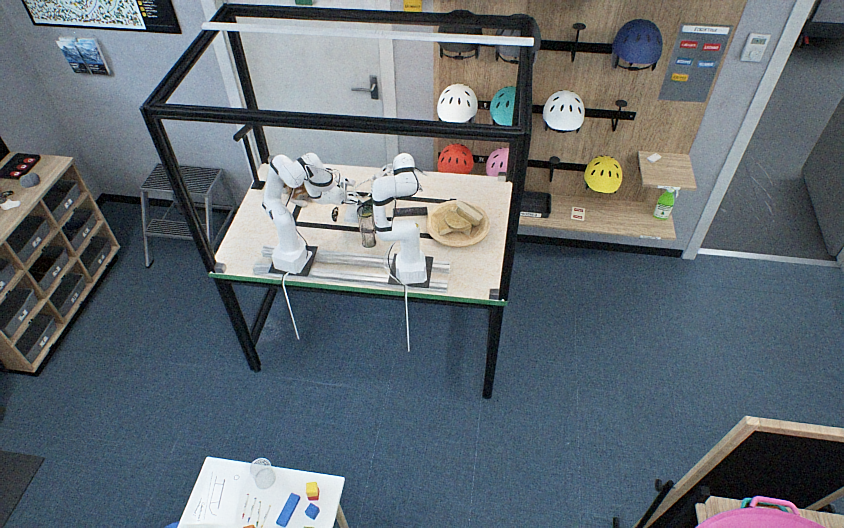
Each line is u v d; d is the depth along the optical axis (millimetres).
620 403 3111
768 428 1554
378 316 3528
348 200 2644
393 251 2736
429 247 2749
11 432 3070
